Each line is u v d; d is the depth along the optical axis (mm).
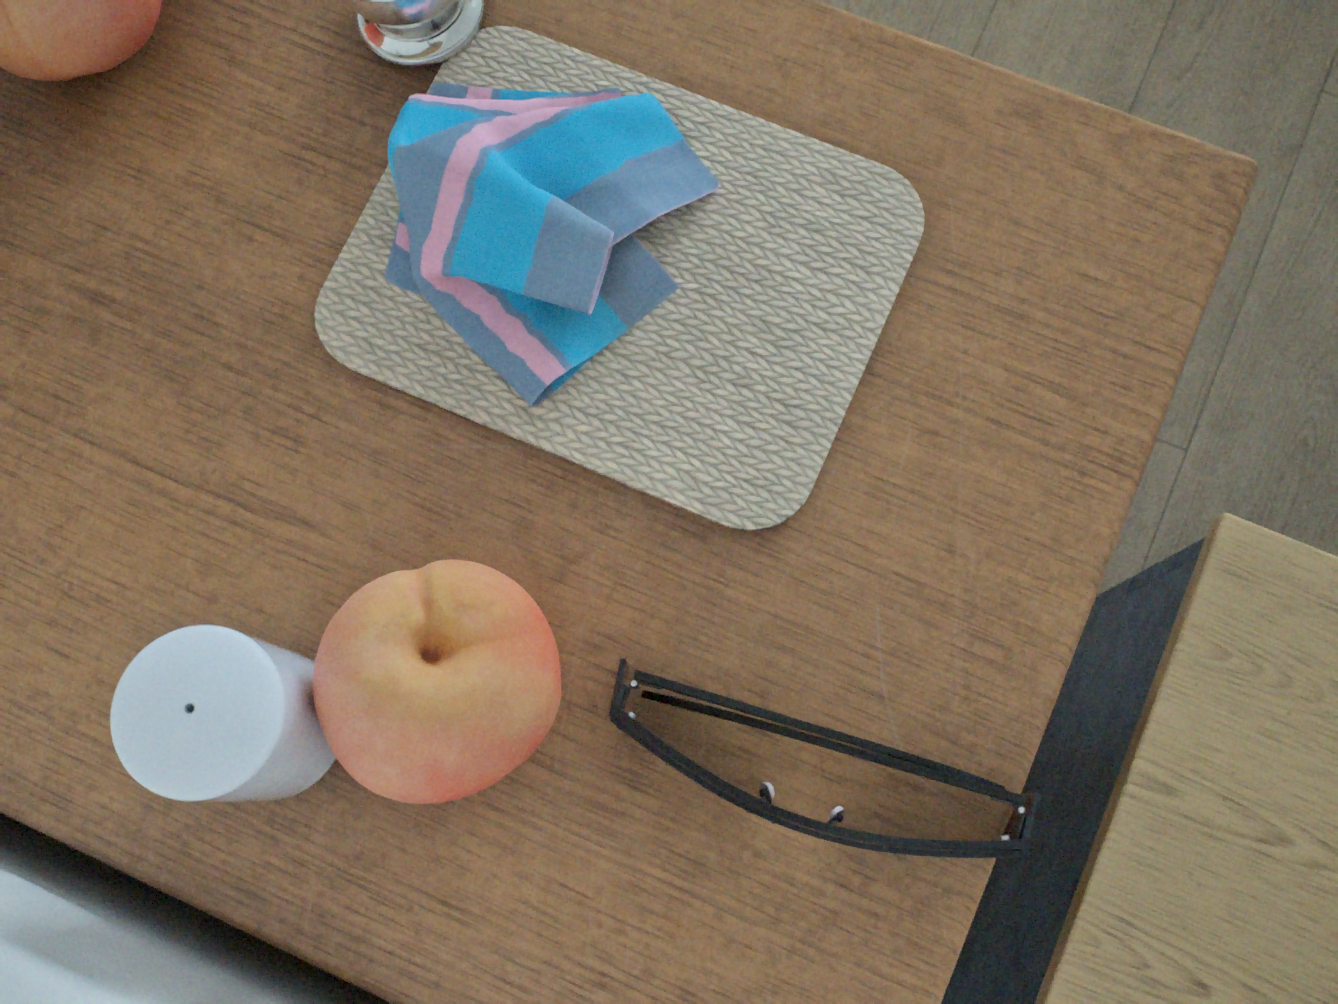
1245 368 1331
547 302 488
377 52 519
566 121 490
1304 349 1334
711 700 428
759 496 473
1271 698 766
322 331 493
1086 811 847
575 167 487
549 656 418
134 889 514
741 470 475
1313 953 733
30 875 468
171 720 385
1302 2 1425
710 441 478
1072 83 1412
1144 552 1291
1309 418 1317
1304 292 1348
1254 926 738
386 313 494
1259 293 1349
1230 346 1337
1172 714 766
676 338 488
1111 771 831
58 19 467
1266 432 1315
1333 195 1372
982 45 1427
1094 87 1410
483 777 407
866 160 502
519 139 485
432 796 406
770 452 476
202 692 387
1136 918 741
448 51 515
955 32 1431
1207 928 738
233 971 463
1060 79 1414
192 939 480
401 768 393
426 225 471
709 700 428
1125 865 748
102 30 479
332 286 498
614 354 487
